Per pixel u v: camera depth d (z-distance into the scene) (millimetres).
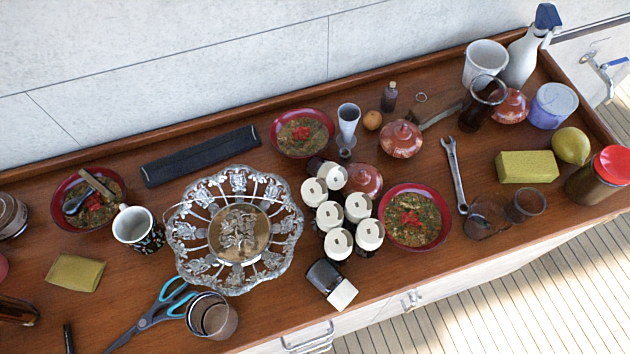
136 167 1026
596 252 1837
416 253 923
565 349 1659
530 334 1684
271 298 881
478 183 1001
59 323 861
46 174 1018
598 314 1719
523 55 1019
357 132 1069
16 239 944
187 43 838
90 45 769
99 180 951
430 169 1019
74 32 736
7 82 779
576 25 1283
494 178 1006
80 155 1004
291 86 1075
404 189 953
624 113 2171
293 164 1027
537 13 955
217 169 1022
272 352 1228
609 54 1532
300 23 900
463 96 1060
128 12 737
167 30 796
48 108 872
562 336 1681
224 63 927
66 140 972
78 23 724
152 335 849
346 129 972
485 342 1671
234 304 875
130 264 916
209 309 865
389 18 979
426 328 1696
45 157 999
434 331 1691
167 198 987
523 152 991
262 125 1080
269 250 918
